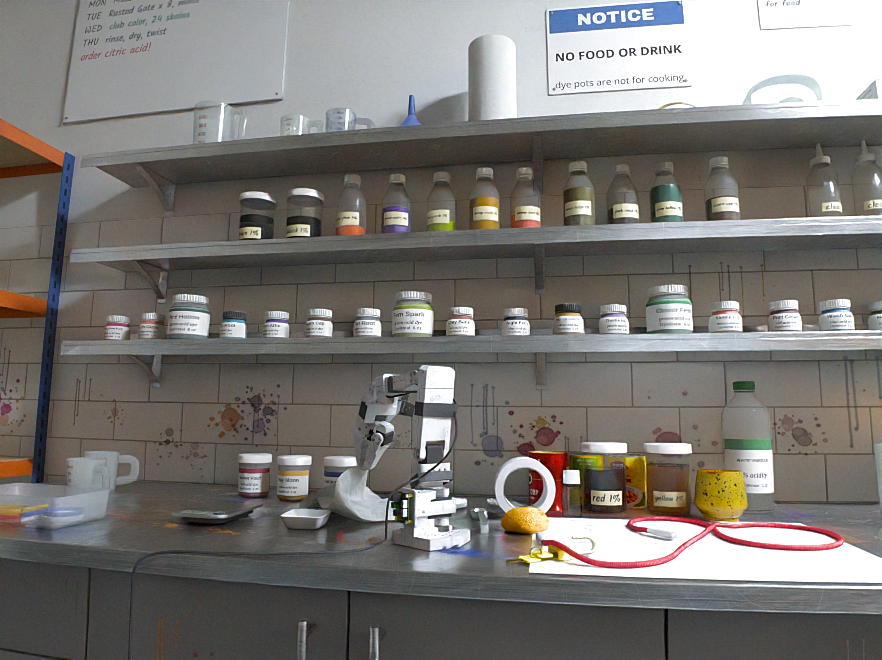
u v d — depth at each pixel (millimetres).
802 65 1338
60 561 785
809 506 1159
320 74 1553
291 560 739
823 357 1241
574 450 1305
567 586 670
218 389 1475
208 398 1474
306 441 1414
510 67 1311
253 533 894
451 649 720
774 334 1079
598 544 839
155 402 1501
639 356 1308
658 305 1175
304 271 1476
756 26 1369
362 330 1258
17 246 1645
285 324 1325
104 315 1560
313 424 1417
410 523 816
